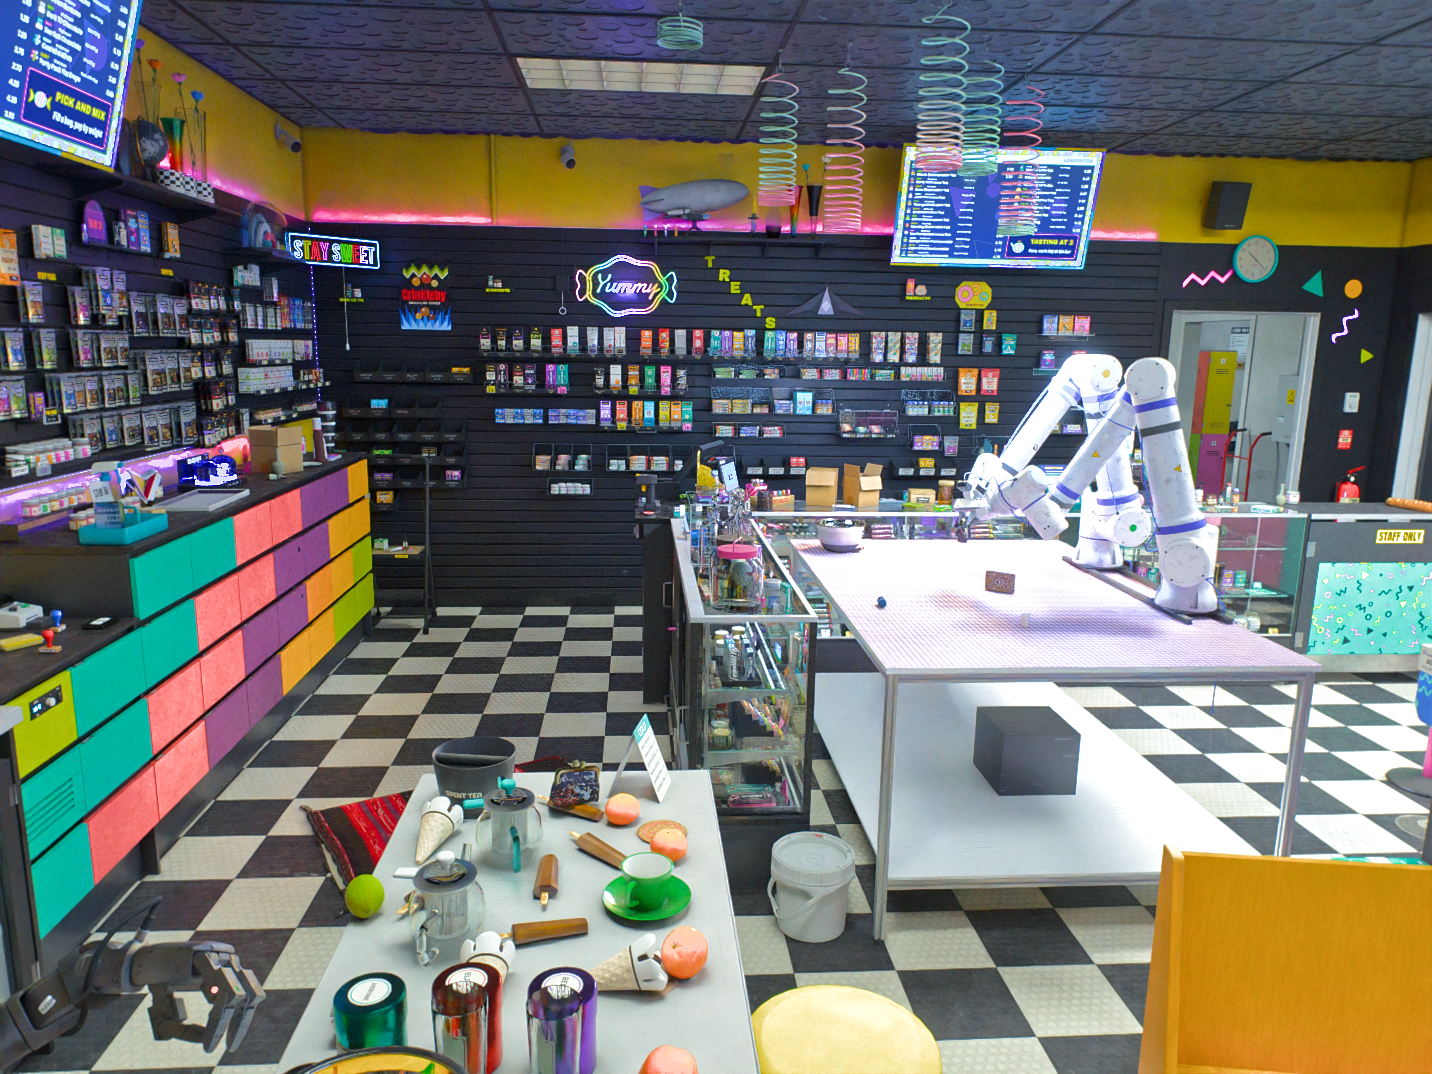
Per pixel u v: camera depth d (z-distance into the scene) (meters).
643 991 1.350
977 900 3.276
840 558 4.296
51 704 2.677
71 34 2.942
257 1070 2.468
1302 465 7.021
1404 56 4.356
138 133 3.850
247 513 4.066
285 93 5.329
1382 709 5.095
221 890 3.268
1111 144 6.315
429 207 6.297
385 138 6.200
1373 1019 1.859
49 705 2.677
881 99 5.247
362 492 5.778
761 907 3.216
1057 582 3.914
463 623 6.392
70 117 3.041
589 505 6.716
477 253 6.352
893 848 3.148
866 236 6.500
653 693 5.003
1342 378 6.933
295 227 6.014
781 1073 1.565
